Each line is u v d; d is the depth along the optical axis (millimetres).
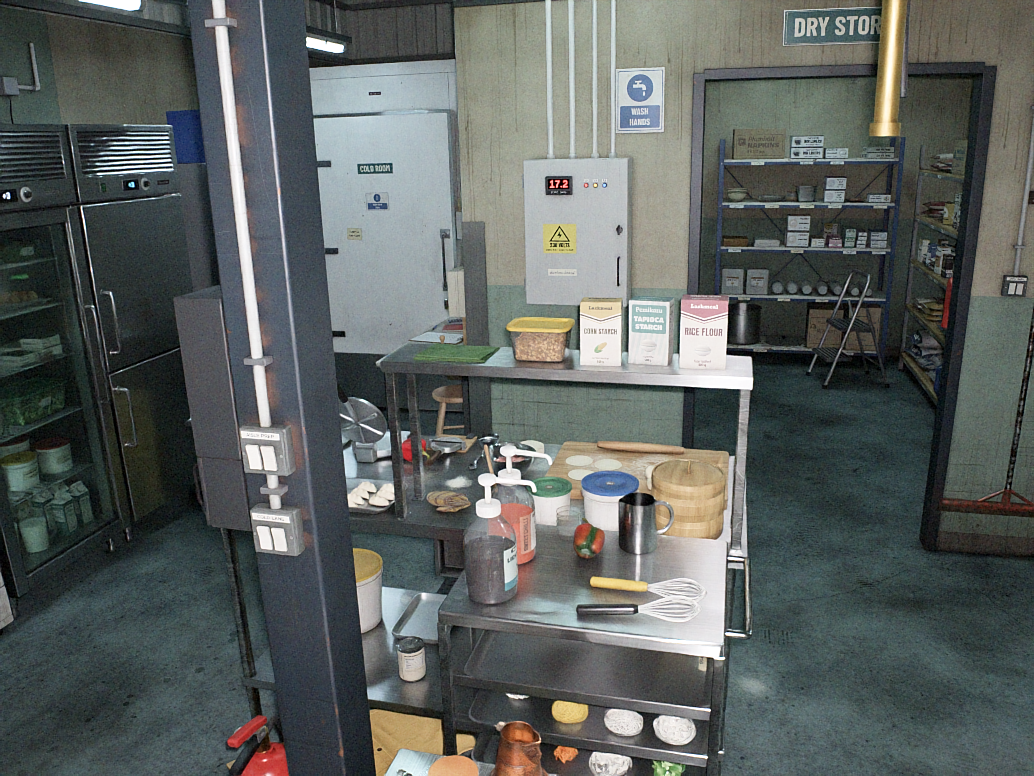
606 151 3560
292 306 1371
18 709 2750
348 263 5676
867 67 3196
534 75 3543
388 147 5363
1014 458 3413
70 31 4219
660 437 3877
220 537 4009
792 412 5638
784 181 6797
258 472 1442
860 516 4056
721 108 6757
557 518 2165
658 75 3411
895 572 3517
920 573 3501
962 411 3493
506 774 1382
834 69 3229
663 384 1929
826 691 2766
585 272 3579
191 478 4294
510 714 1845
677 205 3551
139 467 3895
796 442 5078
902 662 2903
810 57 3249
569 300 3634
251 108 1283
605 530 2041
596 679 1773
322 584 1525
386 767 2468
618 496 2089
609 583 1757
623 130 3512
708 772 1651
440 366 2062
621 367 1985
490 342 3956
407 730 2633
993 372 3415
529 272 3643
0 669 2973
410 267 5569
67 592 3514
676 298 3669
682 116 3439
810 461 4772
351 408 2518
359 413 2552
